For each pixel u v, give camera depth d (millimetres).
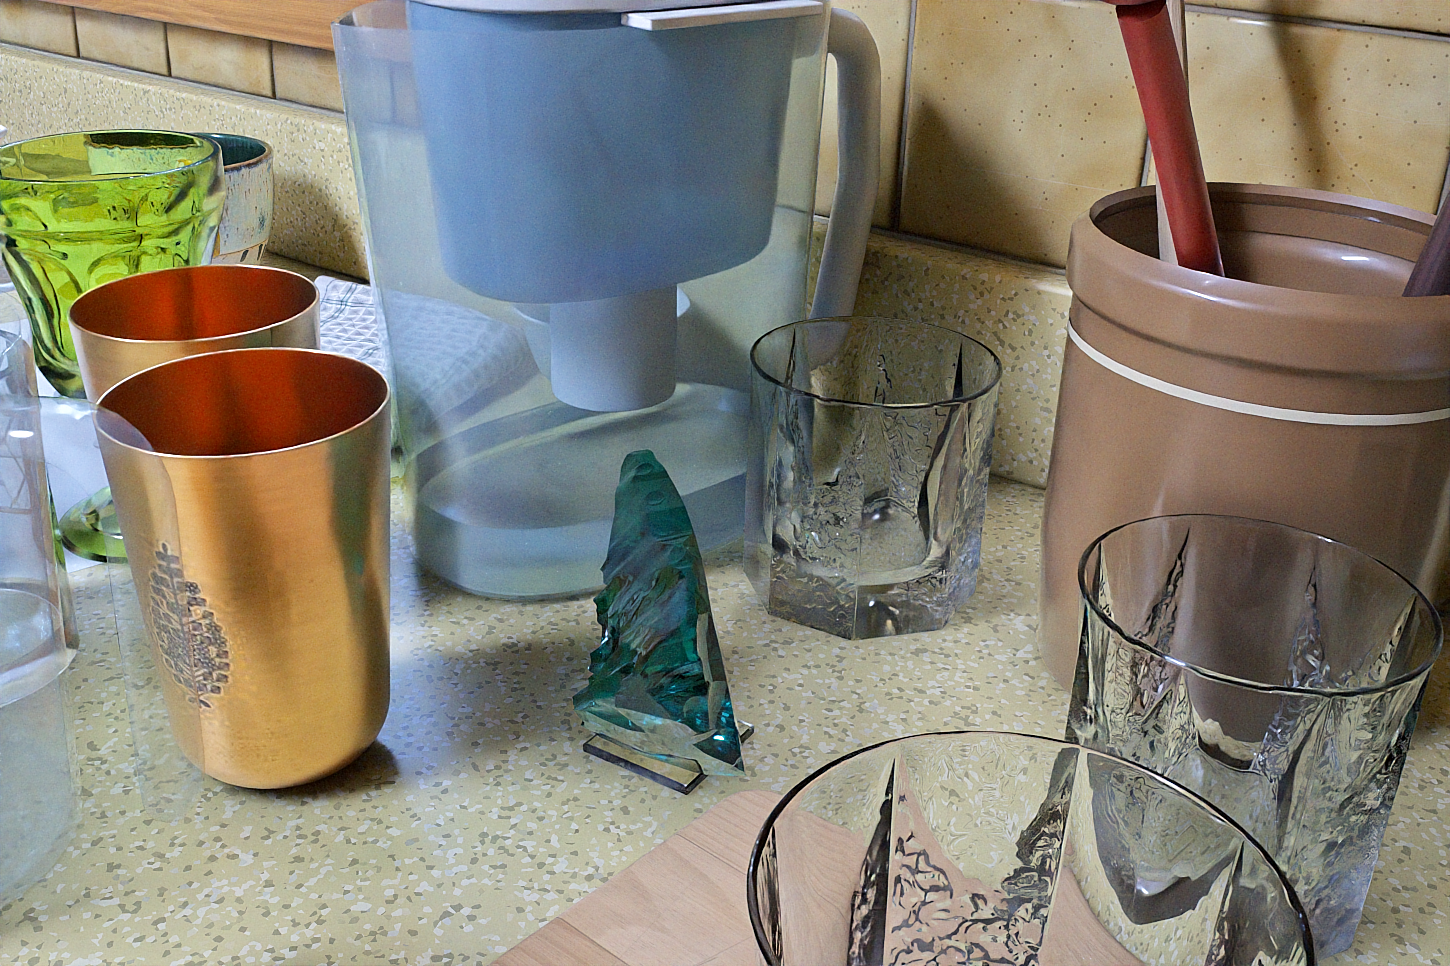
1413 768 442
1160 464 413
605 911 346
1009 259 613
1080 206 586
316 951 361
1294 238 486
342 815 409
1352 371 378
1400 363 377
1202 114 544
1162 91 349
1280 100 525
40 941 361
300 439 434
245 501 361
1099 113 568
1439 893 390
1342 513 399
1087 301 423
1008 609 524
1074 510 448
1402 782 435
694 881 357
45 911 370
